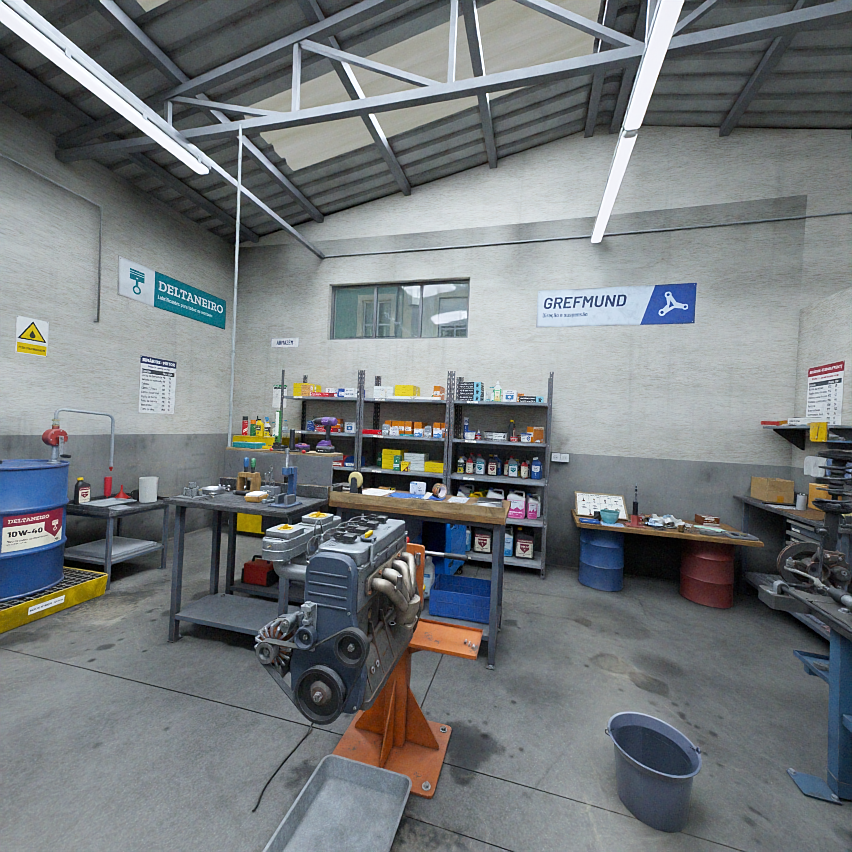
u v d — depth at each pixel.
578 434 4.201
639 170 4.077
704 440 3.900
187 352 4.682
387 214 4.792
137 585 3.302
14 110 3.226
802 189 3.724
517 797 1.560
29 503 2.733
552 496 4.263
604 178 4.162
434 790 1.559
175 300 4.501
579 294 4.209
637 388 4.058
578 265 4.218
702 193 3.929
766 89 3.451
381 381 4.792
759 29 2.090
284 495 2.431
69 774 1.593
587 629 2.890
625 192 4.108
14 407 3.194
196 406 4.835
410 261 4.710
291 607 2.646
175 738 1.773
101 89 2.478
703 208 3.925
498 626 2.597
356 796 1.531
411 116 3.751
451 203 4.586
